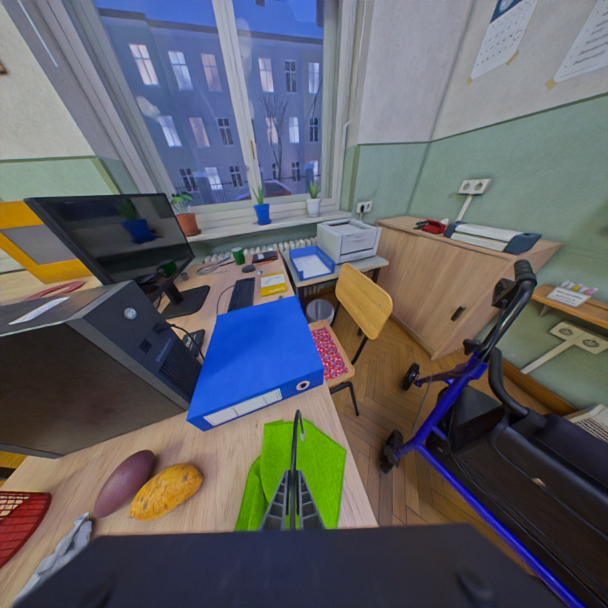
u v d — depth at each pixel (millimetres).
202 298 695
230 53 825
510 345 983
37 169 725
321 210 1439
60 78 662
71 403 234
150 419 316
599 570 238
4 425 219
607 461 196
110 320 205
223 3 742
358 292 653
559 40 667
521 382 954
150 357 255
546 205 770
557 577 314
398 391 1005
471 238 805
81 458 294
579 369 761
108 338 198
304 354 353
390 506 654
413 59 930
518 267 420
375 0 768
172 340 313
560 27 660
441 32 904
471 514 622
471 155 1003
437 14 859
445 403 442
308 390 362
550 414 239
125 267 420
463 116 1006
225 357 362
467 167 1032
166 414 324
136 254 463
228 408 289
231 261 1077
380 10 790
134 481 235
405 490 685
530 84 753
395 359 1183
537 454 247
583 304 673
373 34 827
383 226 1399
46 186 760
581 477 221
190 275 942
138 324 244
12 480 276
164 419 336
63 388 216
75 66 716
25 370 187
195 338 500
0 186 718
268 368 332
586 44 617
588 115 638
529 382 921
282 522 74
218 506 237
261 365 339
